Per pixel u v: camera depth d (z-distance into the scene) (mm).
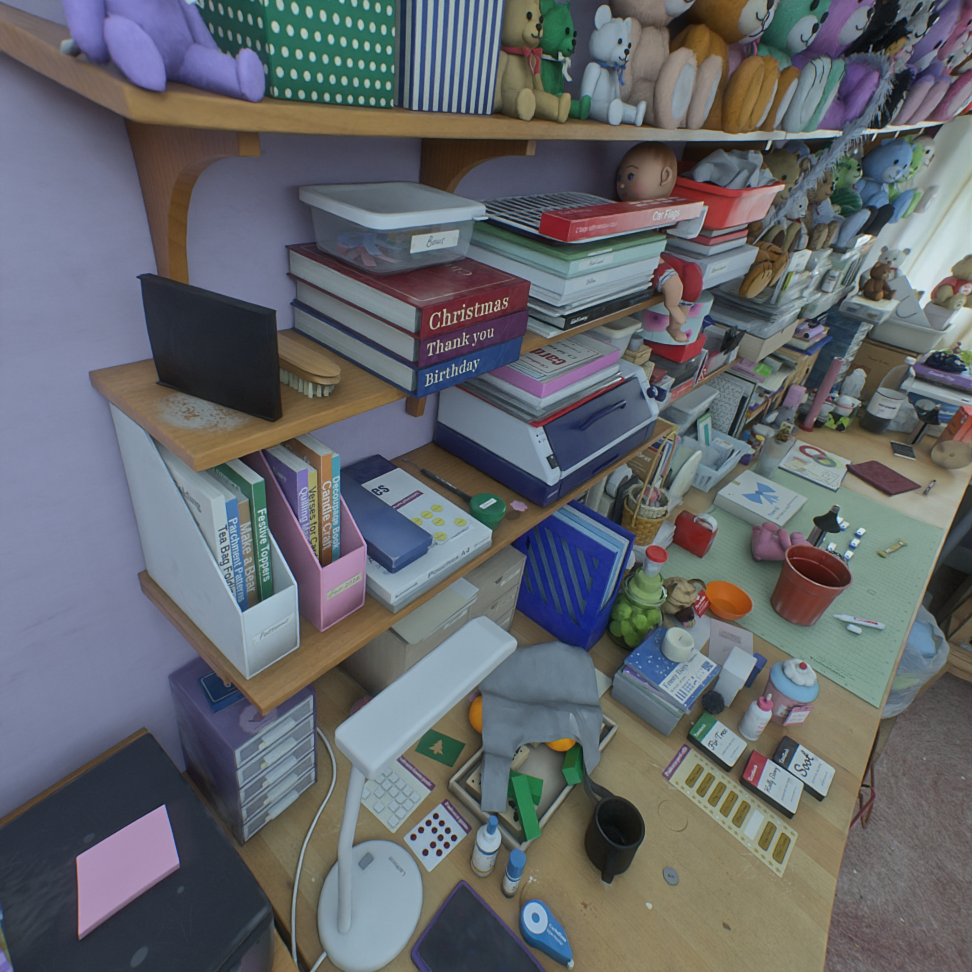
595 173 1284
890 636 1663
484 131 695
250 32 527
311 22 536
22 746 872
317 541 814
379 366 782
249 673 747
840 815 1237
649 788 1215
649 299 1188
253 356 623
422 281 765
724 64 1044
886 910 1881
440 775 1177
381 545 878
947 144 2693
